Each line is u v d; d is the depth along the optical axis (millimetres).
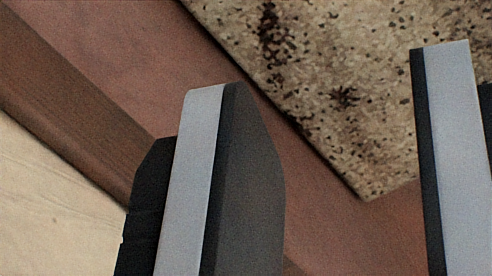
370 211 471
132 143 254
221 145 90
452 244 72
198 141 91
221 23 363
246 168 94
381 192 451
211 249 80
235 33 367
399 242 495
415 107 84
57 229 212
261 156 102
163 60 317
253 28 366
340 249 394
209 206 84
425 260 530
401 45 379
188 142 92
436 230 73
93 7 286
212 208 84
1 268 187
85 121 236
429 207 75
